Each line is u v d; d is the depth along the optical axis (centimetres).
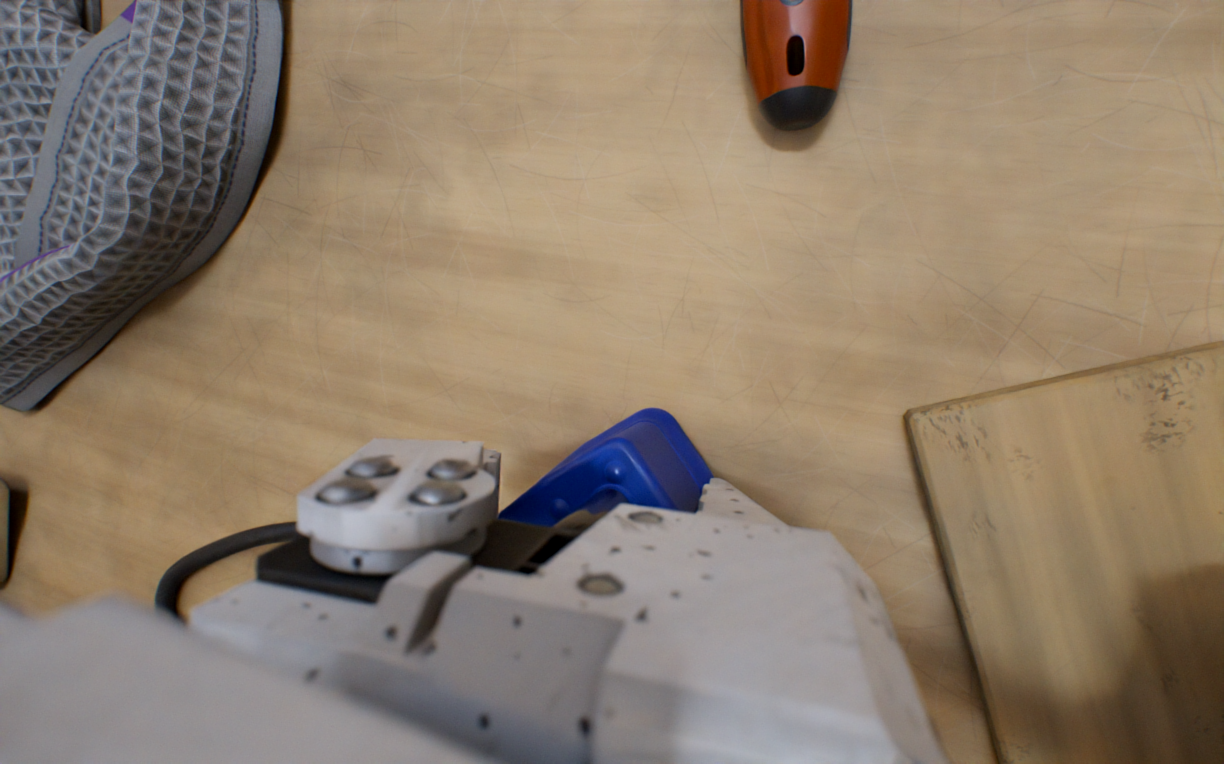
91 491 26.9
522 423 20.0
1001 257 15.4
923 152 15.8
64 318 22.7
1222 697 13.7
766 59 14.8
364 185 21.2
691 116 17.6
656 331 18.3
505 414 20.2
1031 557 14.6
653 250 18.2
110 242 20.0
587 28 18.3
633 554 6.3
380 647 5.2
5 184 23.8
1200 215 14.1
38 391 26.5
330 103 21.4
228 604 5.8
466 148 19.9
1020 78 15.0
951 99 15.5
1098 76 14.5
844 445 16.9
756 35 14.8
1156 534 13.8
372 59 20.8
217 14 20.7
